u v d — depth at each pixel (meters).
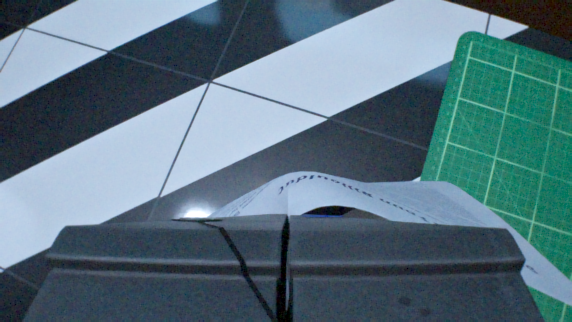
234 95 0.458
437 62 0.451
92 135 0.459
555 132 0.415
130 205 0.432
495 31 0.457
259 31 0.479
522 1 0.682
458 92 0.436
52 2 0.520
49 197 0.442
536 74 0.435
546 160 0.408
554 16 0.683
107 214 0.431
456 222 0.180
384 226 0.056
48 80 0.485
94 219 0.431
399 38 0.463
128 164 0.445
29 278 0.418
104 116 0.464
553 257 0.380
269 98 0.454
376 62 0.456
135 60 0.482
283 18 0.482
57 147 0.458
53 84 0.483
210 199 0.427
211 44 0.479
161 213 0.427
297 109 0.448
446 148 0.420
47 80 0.485
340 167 0.426
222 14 0.490
